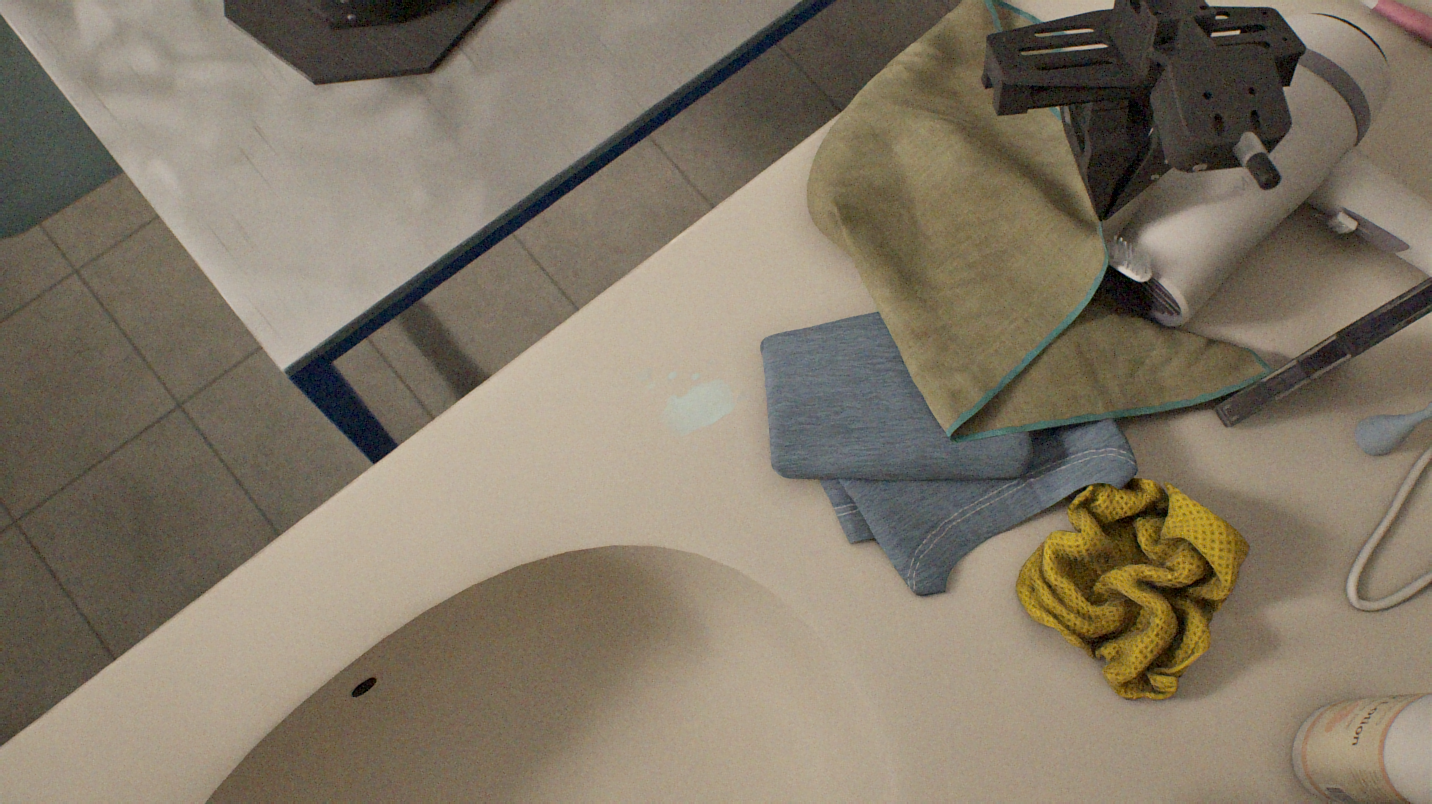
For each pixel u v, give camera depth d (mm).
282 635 687
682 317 751
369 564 700
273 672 681
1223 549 688
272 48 928
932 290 735
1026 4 826
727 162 1704
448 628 746
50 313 1587
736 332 751
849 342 729
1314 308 779
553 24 959
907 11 1786
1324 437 756
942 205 754
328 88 932
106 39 932
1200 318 772
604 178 1686
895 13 1784
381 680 743
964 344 723
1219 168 552
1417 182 808
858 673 702
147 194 901
